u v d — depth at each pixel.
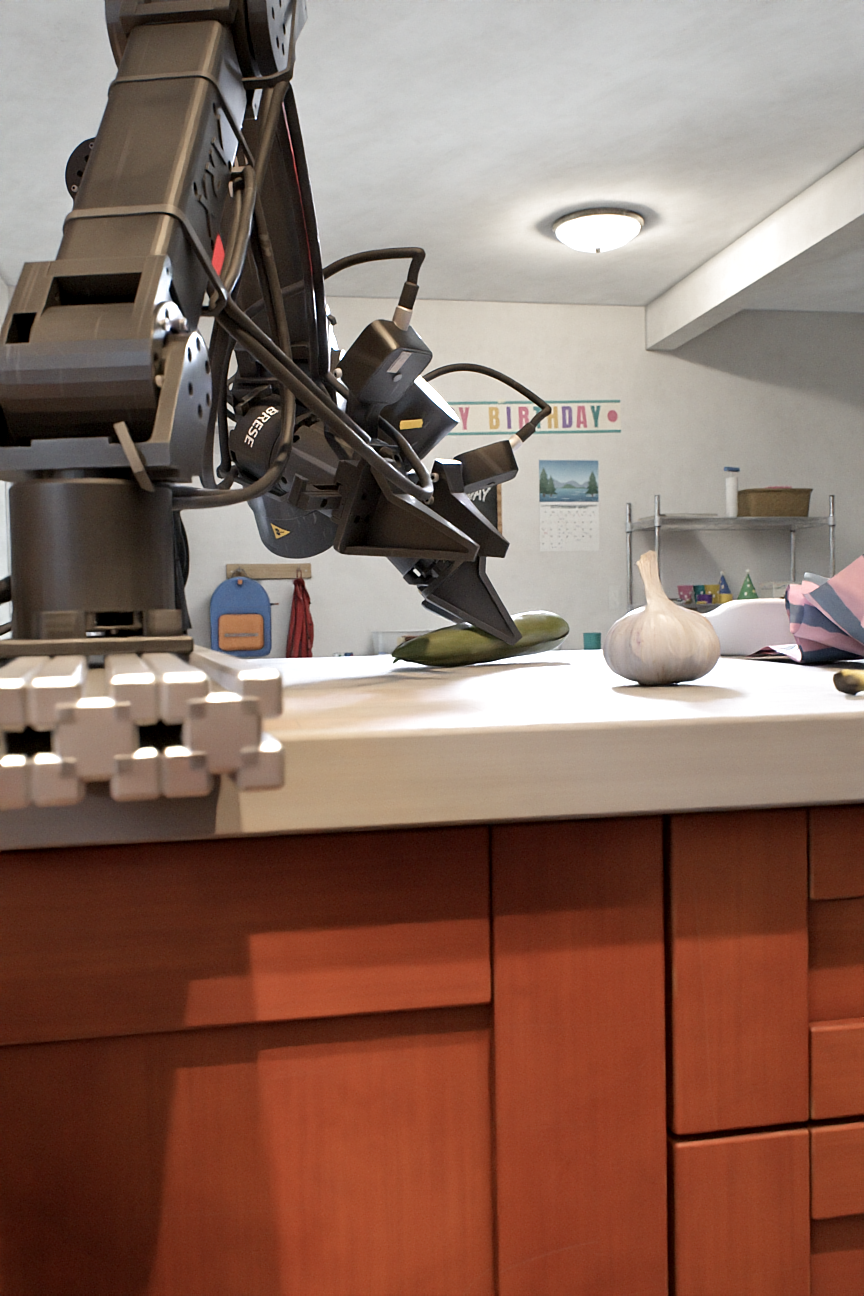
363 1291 0.448
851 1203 0.478
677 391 5.443
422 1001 0.441
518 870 0.446
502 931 0.446
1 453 0.414
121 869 0.418
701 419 5.470
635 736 0.431
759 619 0.906
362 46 2.849
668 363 5.429
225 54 0.540
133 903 0.419
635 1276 0.461
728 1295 0.469
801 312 5.546
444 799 0.418
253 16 0.560
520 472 5.314
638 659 0.592
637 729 0.431
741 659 0.872
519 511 5.320
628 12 2.709
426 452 0.858
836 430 5.602
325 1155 0.443
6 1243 0.422
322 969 0.433
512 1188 0.450
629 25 2.770
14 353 0.422
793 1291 0.474
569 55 2.916
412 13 2.695
